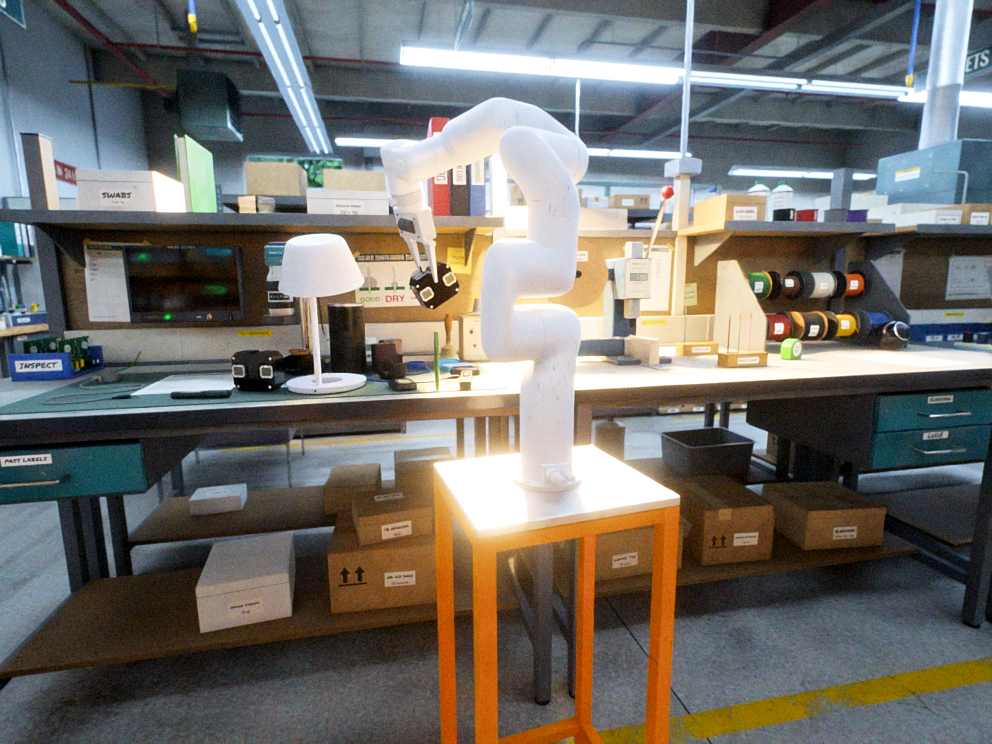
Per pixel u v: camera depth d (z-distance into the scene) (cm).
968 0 273.6
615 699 144.9
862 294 204.6
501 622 178.3
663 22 465.7
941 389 170.7
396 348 148.9
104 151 601.3
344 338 143.2
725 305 199.0
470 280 195.3
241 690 149.5
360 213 160.2
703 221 198.0
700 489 192.2
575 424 133.3
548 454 88.7
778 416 187.1
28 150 159.6
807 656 160.7
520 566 201.1
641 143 780.1
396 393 120.8
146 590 166.4
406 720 138.6
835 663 157.7
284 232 178.7
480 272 195.6
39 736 134.8
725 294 198.8
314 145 668.0
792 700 143.9
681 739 132.0
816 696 145.2
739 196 184.8
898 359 165.7
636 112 716.9
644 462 279.8
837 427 163.0
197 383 135.2
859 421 155.4
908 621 176.7
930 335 210.6
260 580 148.3
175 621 150.8
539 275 81.7
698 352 179.2
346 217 155.3
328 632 147.4
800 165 917.4
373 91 646.4
